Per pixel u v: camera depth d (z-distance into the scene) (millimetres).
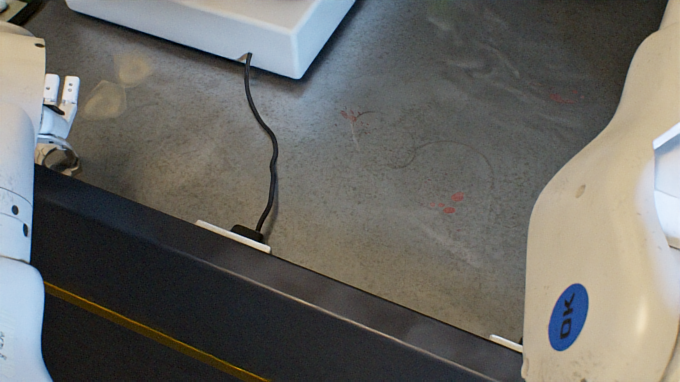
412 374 644
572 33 1006
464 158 871
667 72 352
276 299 655
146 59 1002
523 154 872
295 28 889
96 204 719
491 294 754
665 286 270
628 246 286
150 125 923
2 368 370
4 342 381
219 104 942
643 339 263
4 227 408
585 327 289
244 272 664
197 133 911
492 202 828
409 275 771
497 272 770
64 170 880
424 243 796
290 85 961
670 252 284
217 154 888
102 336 998
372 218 820
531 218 381
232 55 964
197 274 692
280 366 779
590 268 303
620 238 291
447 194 838
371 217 820
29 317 403
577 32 1006
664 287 270
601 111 911
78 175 874
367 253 790
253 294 669
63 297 930
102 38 1033
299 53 914
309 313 646
